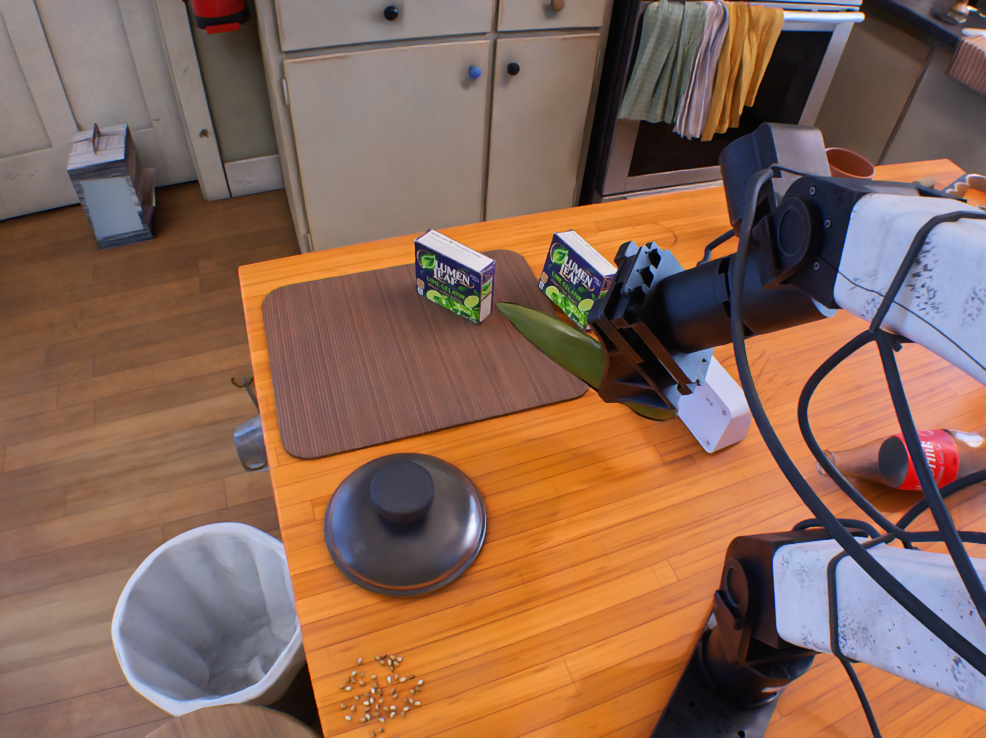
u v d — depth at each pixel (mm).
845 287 280
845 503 560
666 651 463
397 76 1442
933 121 1881
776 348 690
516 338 666
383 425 580
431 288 679
